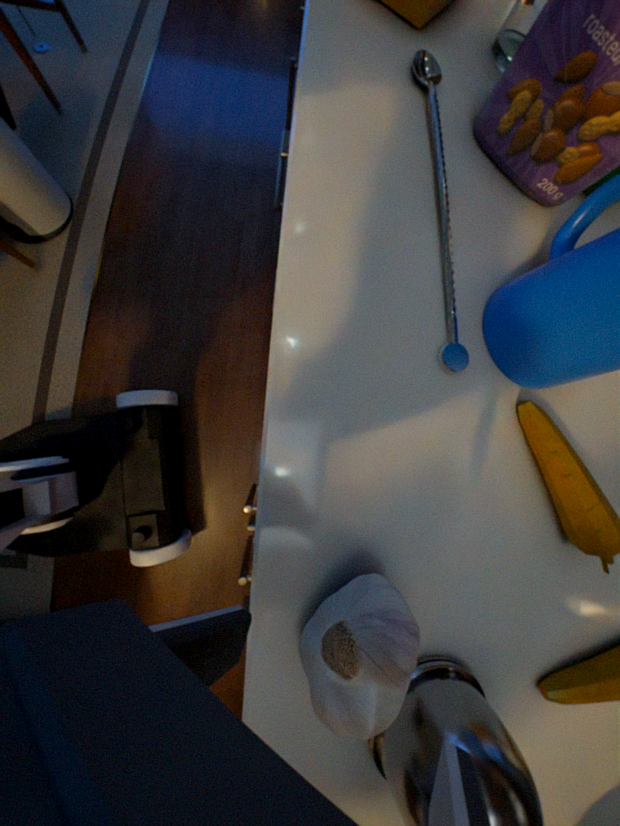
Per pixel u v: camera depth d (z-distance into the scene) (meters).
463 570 0.165
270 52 1.215
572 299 0.127
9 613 0.856
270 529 0.148
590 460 0.189
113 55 1.081
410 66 0.195
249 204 1.124
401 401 0.167
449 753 0.062
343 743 0.144
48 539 0.757
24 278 0.953
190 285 1.055
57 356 0.953
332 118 0.178
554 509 0.180
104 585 0.917
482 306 0.184
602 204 0.149
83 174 1.019
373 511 0.158
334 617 0.124
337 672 0.109
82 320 0.978
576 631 0.176
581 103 0.139
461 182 0.191
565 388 0.190
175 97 1.112
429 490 0.165
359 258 0.171
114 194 1.033
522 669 0.167
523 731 0.163
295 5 1.272
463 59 0.207
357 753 0.145
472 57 0.209
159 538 0.774
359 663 0.105
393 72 0.192
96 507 0.788
